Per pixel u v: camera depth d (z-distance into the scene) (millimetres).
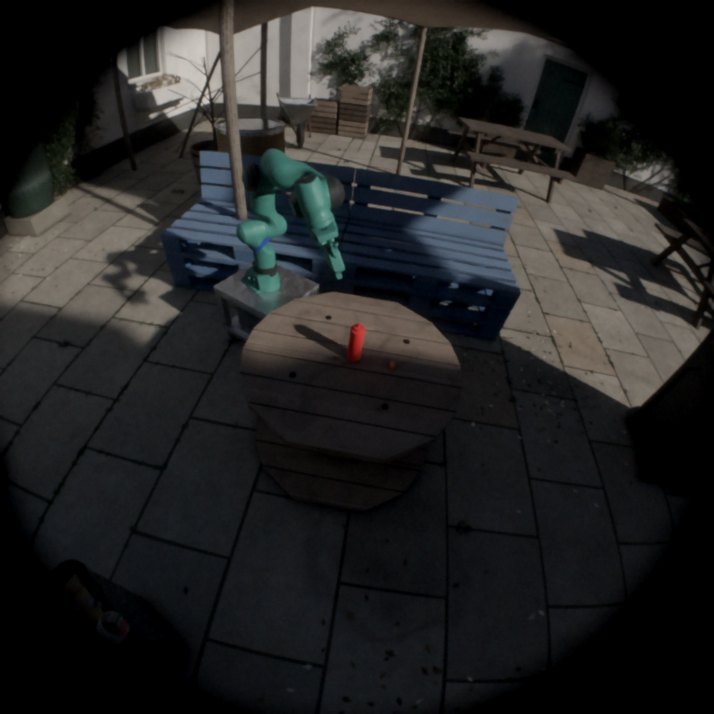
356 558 1333
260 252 1630
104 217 3103
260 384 1209
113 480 1430
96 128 3471
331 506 1456
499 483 1617
